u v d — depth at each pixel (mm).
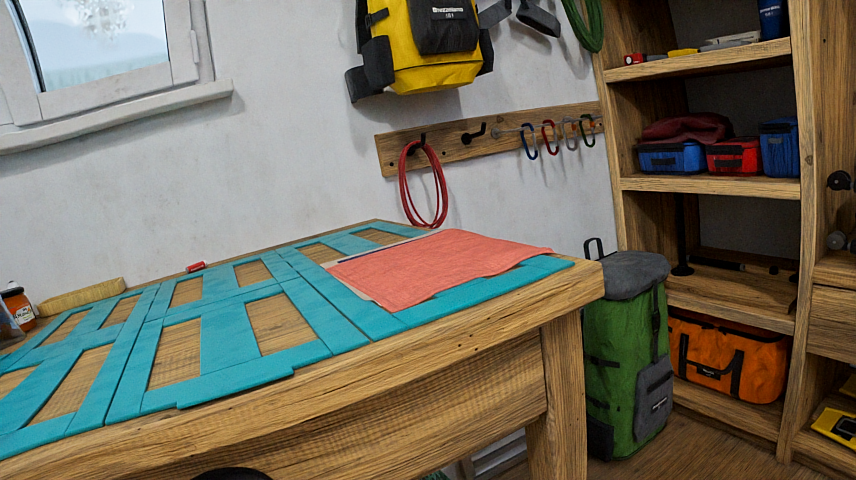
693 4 1370
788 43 783
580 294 463
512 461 1222
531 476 584
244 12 897
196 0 912
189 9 892
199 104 885
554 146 1314
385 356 372
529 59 1243
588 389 1273
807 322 894
